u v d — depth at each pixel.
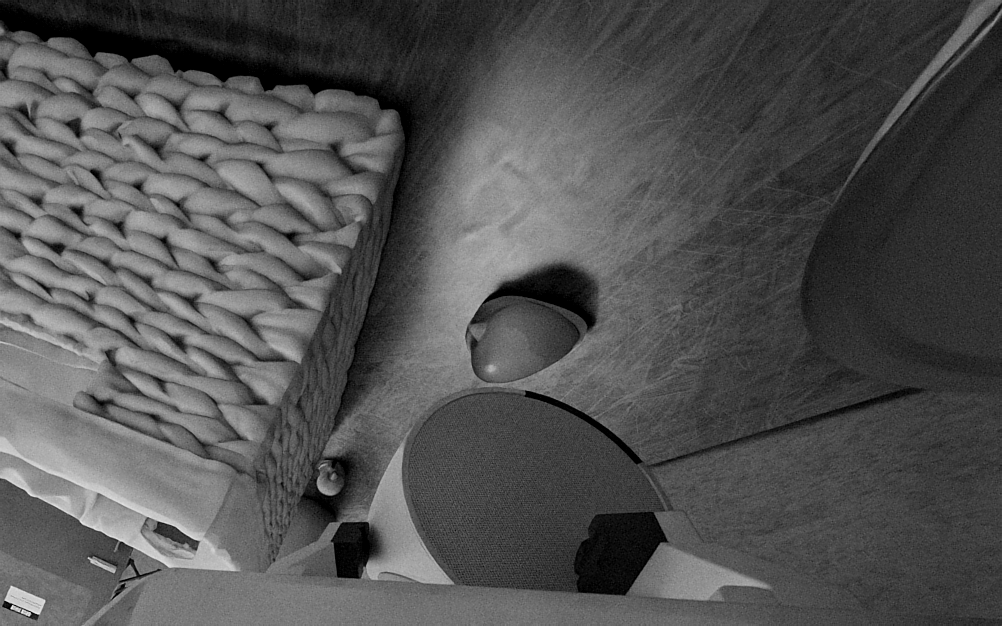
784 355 0.153
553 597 0.060
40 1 0.150
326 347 0.160
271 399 0.135
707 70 0.102
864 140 0.102
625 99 0.112
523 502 0.101
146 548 0.388
